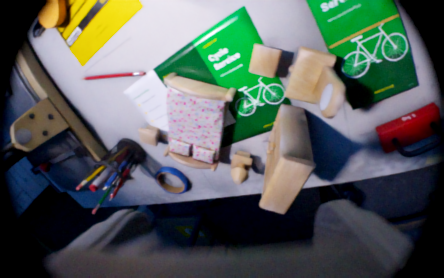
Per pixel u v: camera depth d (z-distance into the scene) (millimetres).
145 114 425
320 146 367
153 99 396
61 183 666
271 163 288
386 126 298
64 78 420
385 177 1292
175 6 283
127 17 307
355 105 277
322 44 267
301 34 267
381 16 203
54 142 511
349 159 368
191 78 349
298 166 213
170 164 506
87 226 1660
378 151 342
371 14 206
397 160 341
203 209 1535
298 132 267
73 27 337
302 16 253
